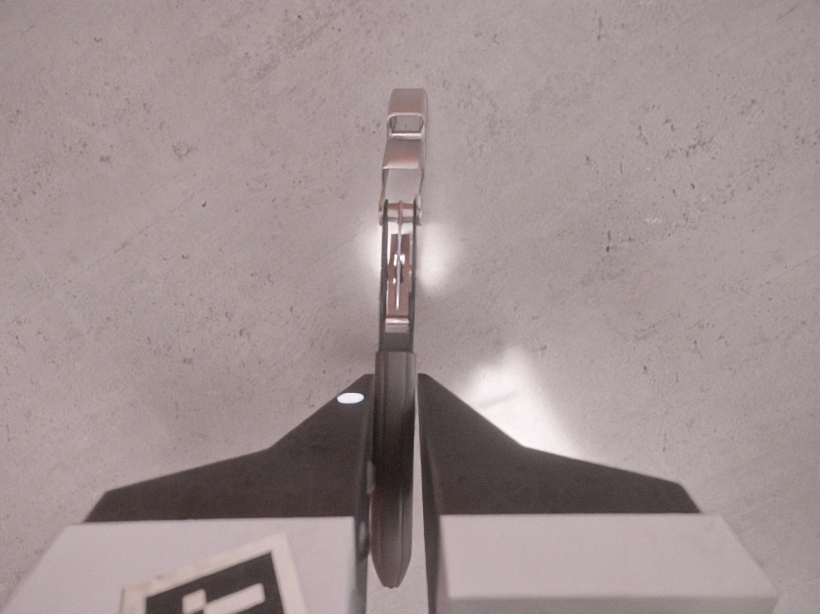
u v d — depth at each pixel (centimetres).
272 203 16.8
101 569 5.9
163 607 5.4
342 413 10.1
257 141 16.5
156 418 18.2
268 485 7.4
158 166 16.8
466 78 15.9
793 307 16.5
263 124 16.4
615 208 16.3
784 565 17.9
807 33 15.3
